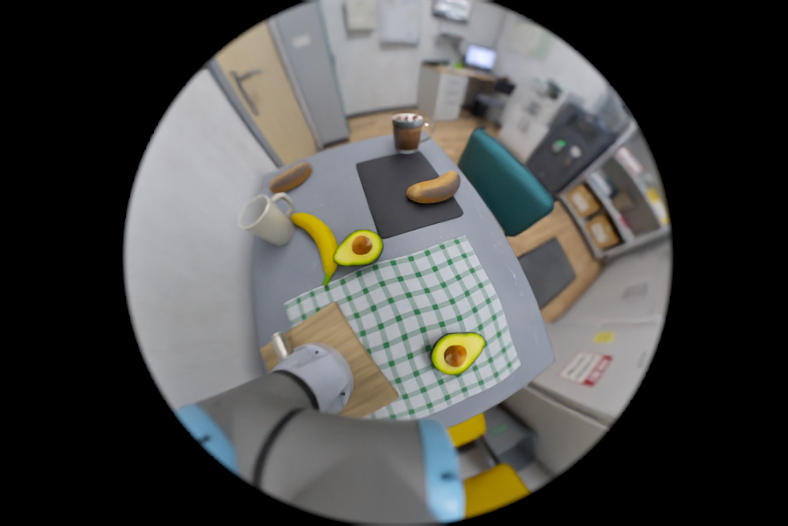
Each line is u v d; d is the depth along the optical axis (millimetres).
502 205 389
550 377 361
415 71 1354
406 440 57
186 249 127
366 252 245
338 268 273
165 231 91
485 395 190
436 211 310
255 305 244
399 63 1215
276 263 276
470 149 413
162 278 81
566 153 890
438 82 1232
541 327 226
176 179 103
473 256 278
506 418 469
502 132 1490
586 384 222
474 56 1066
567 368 341
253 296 251
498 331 229
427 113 1779
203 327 127
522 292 253
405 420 80
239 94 216
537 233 1124
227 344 157
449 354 184
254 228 206
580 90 532
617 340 248
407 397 195
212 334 138
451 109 1589
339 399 161
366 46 926
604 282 699
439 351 194
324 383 142
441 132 1648
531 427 351
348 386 172
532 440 302
